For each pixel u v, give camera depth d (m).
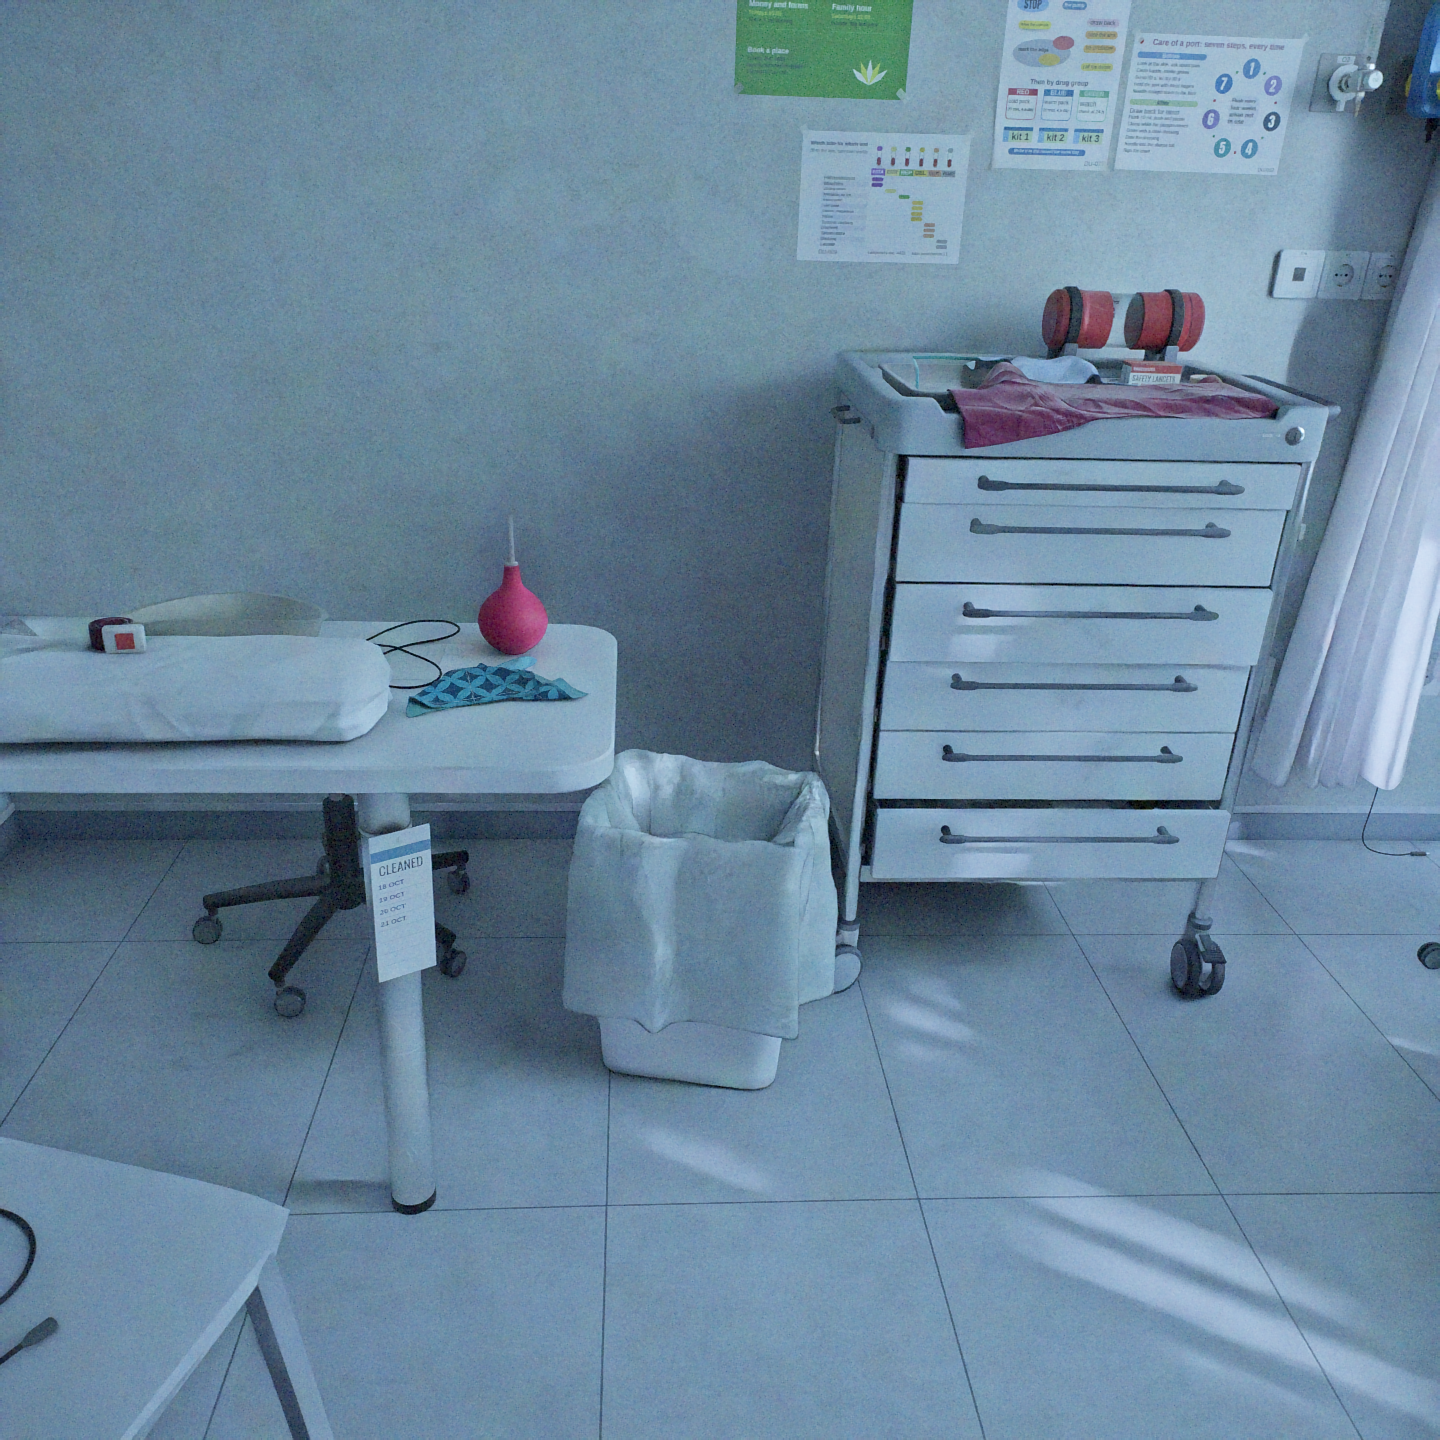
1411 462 2.365
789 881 1.809
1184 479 1.930
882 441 1.903
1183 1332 1.646
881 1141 1.937
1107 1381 1.575
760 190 2.245
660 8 2.121
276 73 2.123
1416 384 2.307
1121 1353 1.613
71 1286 1.112
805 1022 2.196
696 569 2.524
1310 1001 2.315
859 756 2.109
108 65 2.104
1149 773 2.154
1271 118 2.255
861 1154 1.911
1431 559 2.446
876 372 2.259
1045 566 1.987
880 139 2.224
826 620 2.509
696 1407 1.519
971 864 2.152
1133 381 2.152
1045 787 2.152
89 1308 1.092
